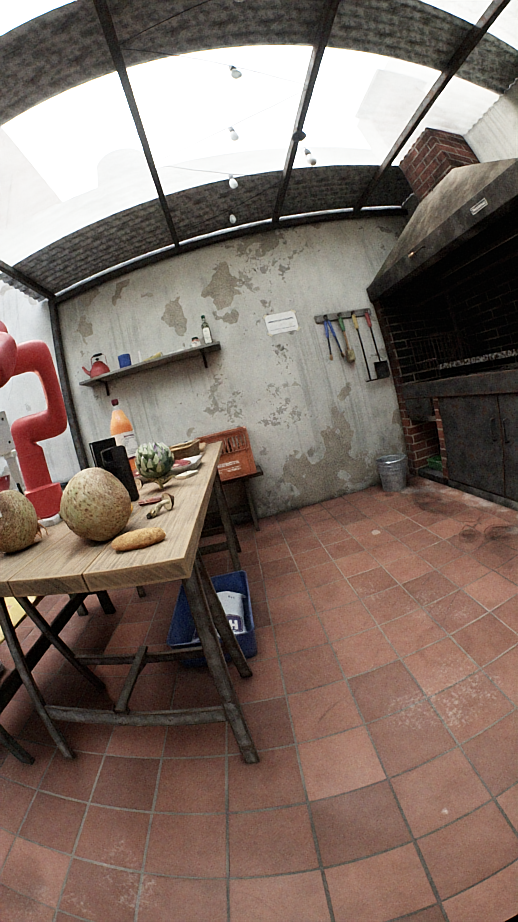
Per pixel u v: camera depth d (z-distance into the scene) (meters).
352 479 2.564
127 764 0.545
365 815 0.299
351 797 0.363
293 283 2.390
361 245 2.364
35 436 0.724
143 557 0.379
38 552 0.474
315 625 1.102
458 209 1.059
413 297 2.300
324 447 2.530
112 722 0.565
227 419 2.485
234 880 0.174
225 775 0.506
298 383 2.474
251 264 2.364
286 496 2.560
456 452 1.846
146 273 2.343
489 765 0.277
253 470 2.207
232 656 0.846
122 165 3.452
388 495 2.256
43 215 2.487
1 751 0.485
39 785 0.395
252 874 0.190
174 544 0.405
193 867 0.212
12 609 0.770
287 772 0.488
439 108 1.091
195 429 2.485
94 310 2.358
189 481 0.856
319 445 2.527
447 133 1.127
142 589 1.634
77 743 0.608
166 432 2.480
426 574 1.172
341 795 0.377
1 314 2.313
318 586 1.379
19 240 2.505
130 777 0.496
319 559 1.637
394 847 0.183
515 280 1.392
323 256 2.370
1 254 2.510
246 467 2.203
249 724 0.686
